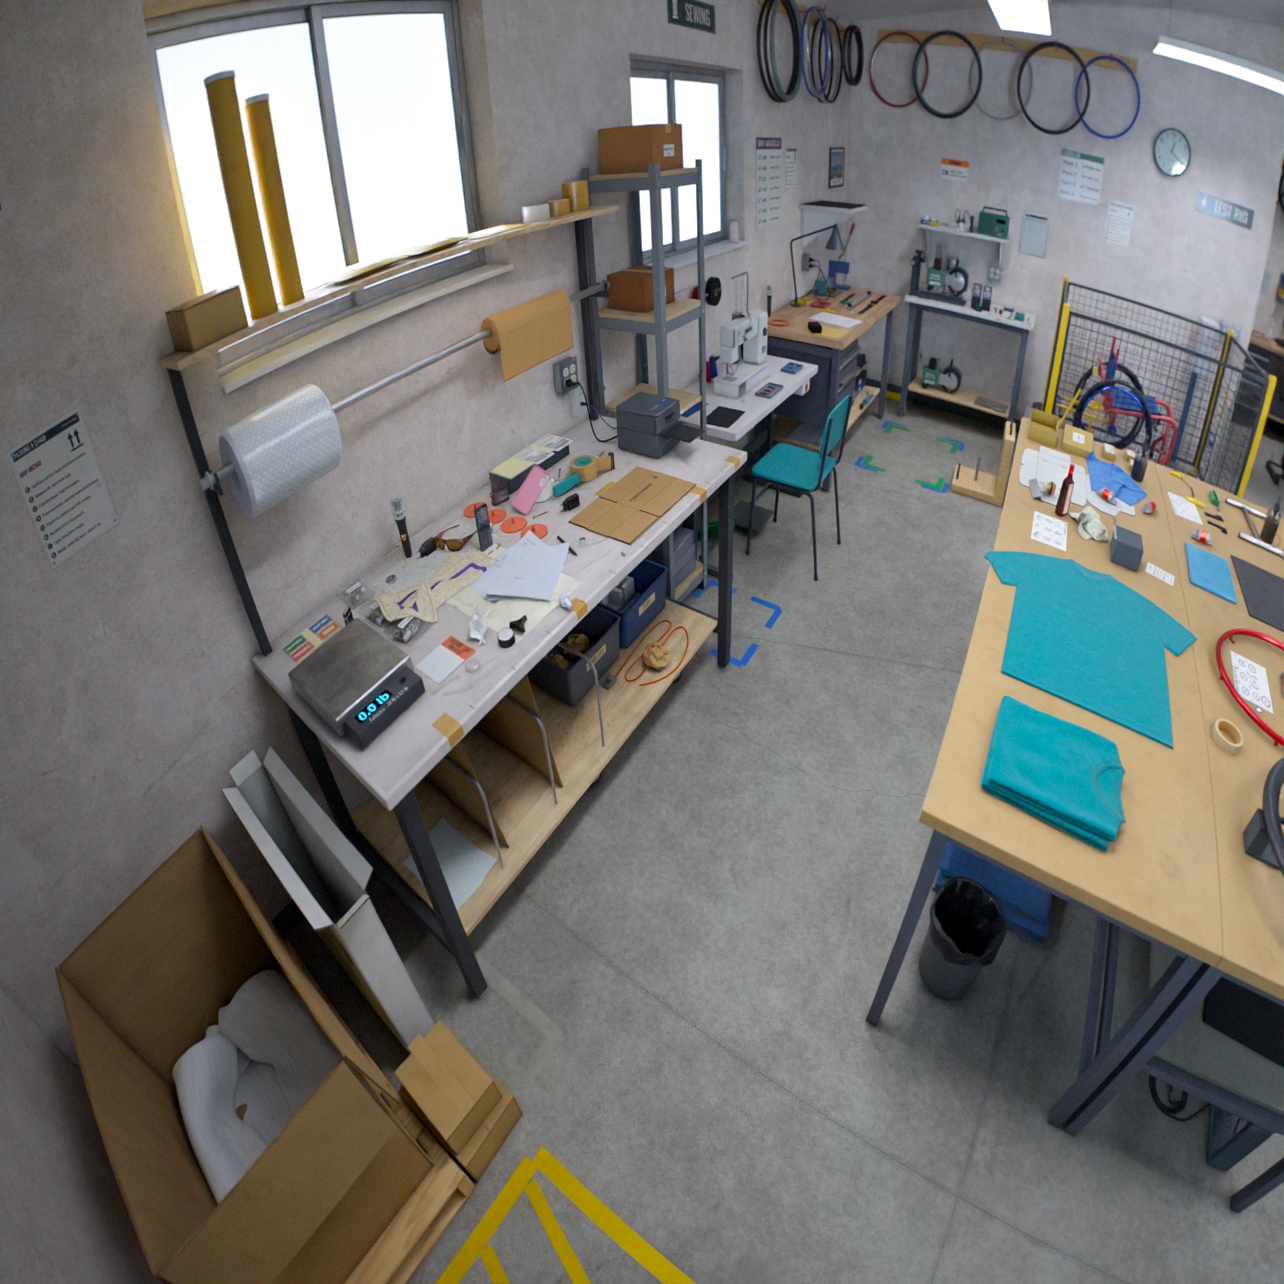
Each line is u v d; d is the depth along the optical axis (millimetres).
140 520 1364
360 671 1563
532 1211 1472
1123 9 2920
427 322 2005
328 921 1374
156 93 1158
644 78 2746
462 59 1890
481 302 2176
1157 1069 1159
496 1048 1812
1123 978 1710
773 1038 1785
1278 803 1009
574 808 2482
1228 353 3266
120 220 1103
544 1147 1597
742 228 3638
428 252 1721
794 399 4118
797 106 3806
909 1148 1499
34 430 1064
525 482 2269
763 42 3111
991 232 4225
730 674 2979
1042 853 1152
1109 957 1597
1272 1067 1036
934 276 4523
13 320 950
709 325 3584
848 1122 1579
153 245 1195
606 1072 1750
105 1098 1015
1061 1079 1538
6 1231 627
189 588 1534
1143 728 1343
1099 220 3765
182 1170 1183
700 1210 1457
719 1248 1384
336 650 1636
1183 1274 1046
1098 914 1111
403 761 1419
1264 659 1468
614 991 1936
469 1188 1485
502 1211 1469
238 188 1205
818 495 4197
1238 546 1934
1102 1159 1344
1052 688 1480
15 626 1117
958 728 1424
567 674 2441
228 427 1402
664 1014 1871
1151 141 3240
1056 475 2363
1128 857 1106
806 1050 1746
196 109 1272
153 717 1510
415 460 2130
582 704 2553
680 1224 1435
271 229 1341
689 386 3545
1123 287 3858
